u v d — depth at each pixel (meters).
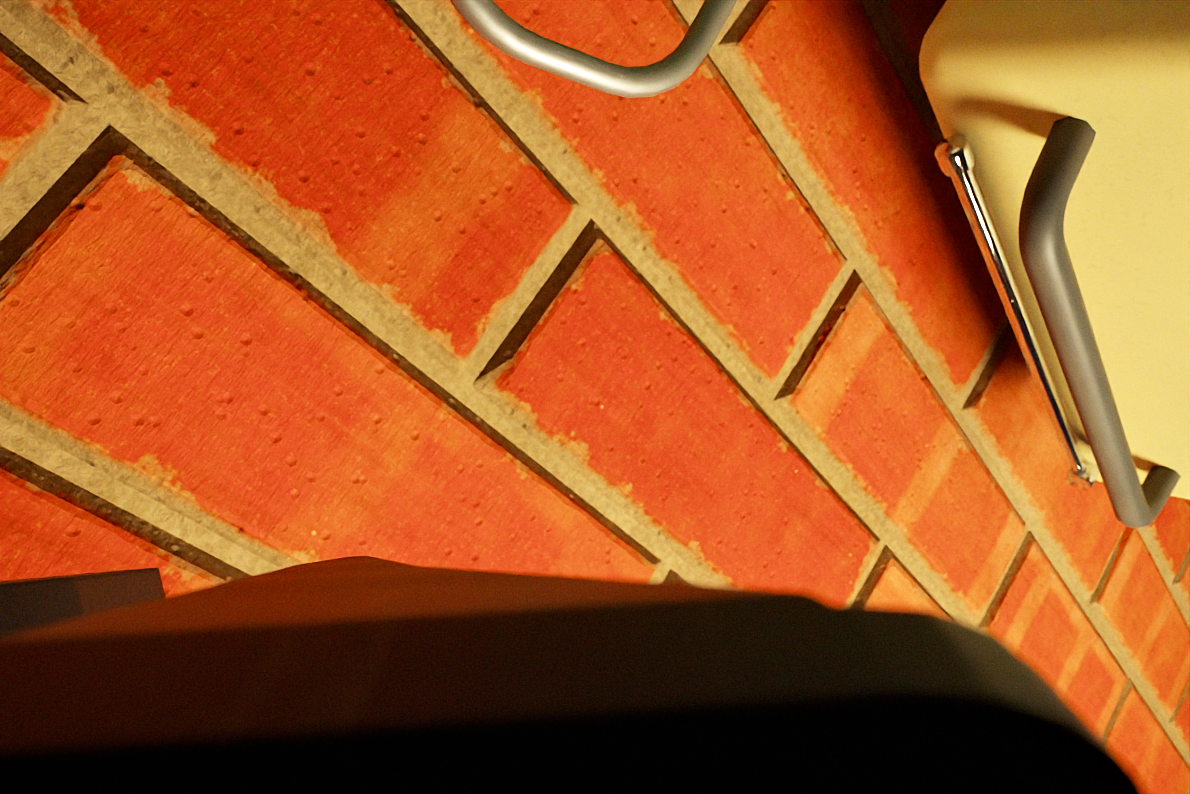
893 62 0.377
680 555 0.354
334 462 0.256
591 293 0.300
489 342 0.284
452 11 0.254
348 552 0.264
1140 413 0.383
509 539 0.299
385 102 0.246
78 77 0.205
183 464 0.232
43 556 0.216
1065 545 0.556
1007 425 0.485
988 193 0.313
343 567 0.069
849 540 0.415
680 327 0.327
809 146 0.351
